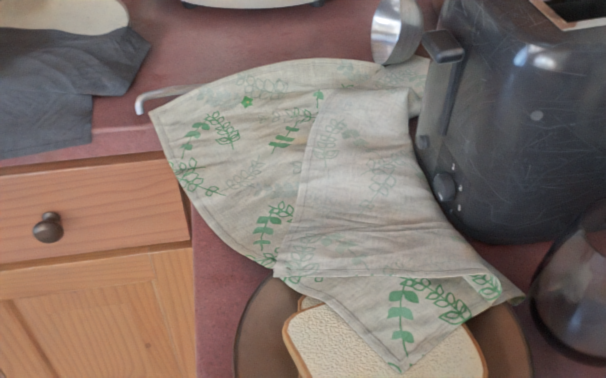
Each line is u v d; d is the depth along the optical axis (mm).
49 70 635
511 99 410
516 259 498
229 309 463
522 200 463
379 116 598
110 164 681
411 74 687
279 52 728
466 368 389
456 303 425
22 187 681
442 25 478
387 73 686
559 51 383
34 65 641
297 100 649
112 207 725
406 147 578
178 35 756
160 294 859
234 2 764
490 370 413
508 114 417
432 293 429
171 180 710
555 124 413
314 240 481
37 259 786
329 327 411
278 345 428
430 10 802
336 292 431
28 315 853
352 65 682
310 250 471
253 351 419
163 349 967
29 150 606
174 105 635
